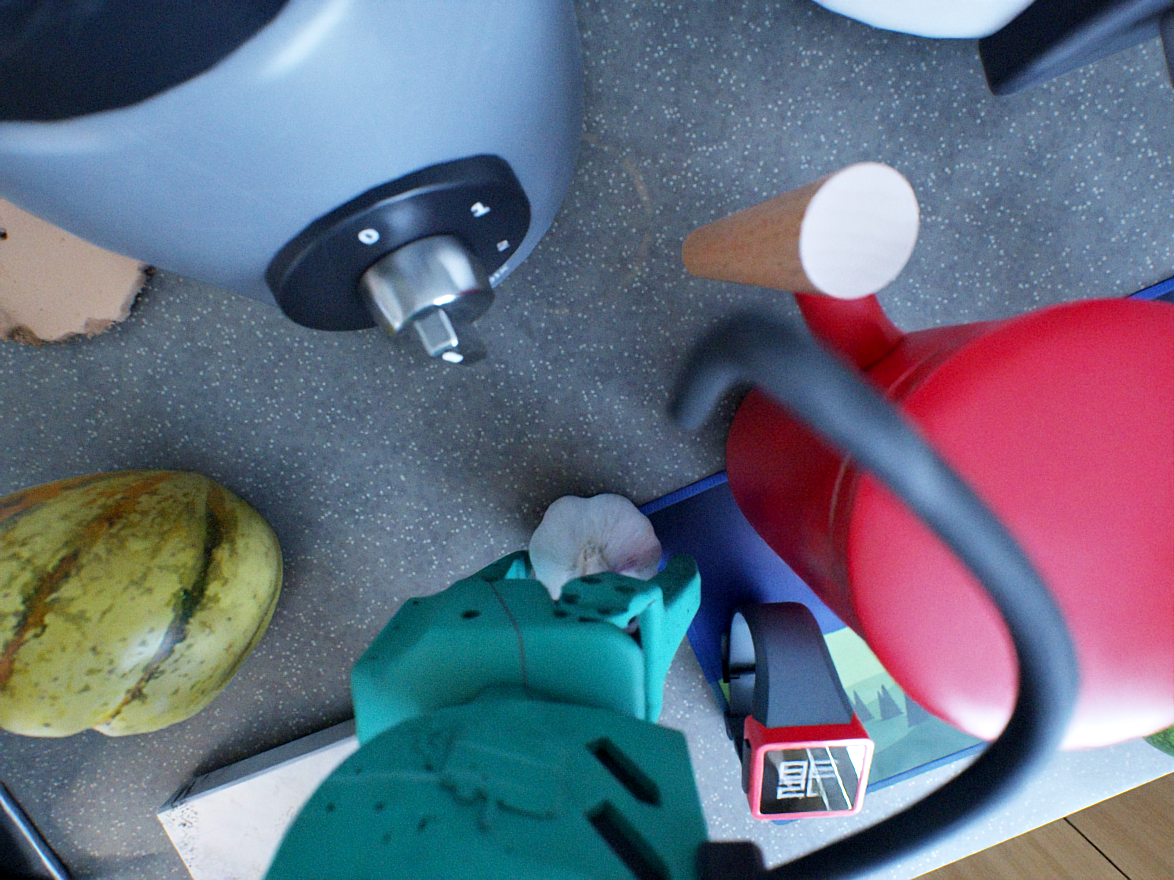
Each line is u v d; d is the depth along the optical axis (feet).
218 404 0.692
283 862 0.219
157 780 0.773
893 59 0.619
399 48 0.275
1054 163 0.632
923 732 0.735
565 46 0.438
